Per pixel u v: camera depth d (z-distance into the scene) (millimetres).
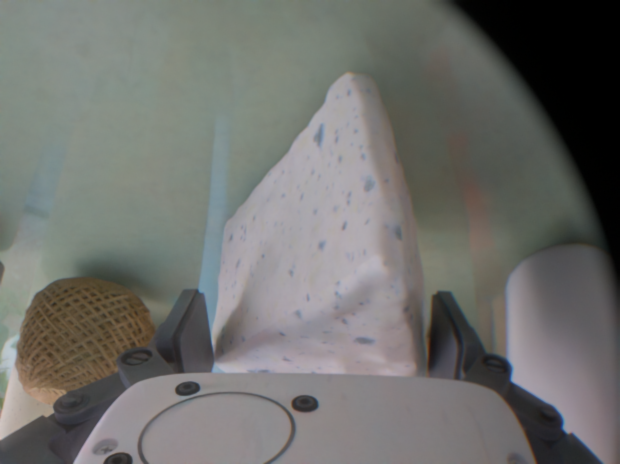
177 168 184
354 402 89
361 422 83
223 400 101
